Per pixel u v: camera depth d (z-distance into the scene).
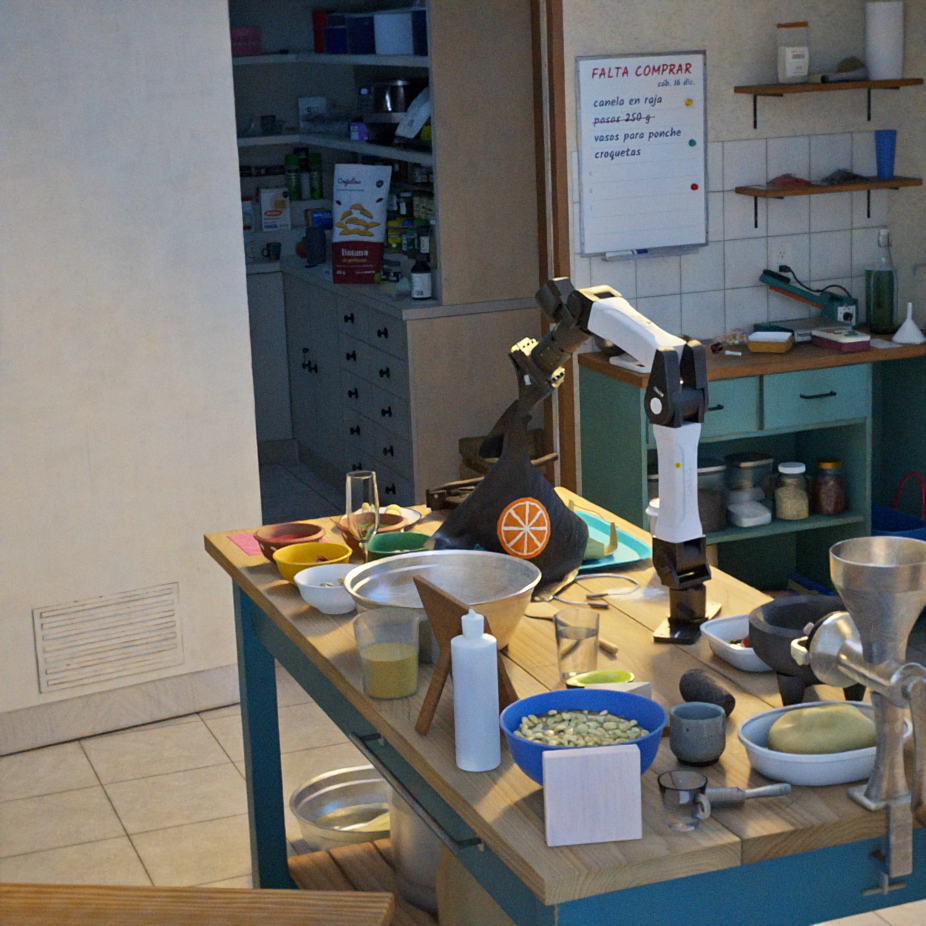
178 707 5.531
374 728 3.187
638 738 2.517
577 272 5.822
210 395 5.417
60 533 5.269
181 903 2.327
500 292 7.071
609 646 3.153
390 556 3.579
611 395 5.680
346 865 4.069
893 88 5.914
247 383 5.466
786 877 2.578
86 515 5.297
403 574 3.350
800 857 2.579
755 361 5.629
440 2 6.784
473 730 2.676
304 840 4.689
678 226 5.901
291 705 5.610
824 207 6.075
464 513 3.540
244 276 5.406
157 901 2.335
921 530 5.950
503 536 3.526
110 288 5.221
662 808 2.546
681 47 5.805
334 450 8.044
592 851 2.426
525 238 7.065
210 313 5.375
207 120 5.275
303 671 3.587
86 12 5.061
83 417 5.245
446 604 2.823
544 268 5.907
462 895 3.417
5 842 4.751
